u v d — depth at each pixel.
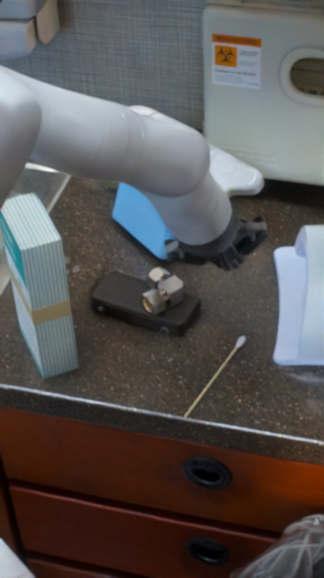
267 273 1.391
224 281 1.382
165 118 0.959
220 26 1.306
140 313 1.306
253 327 1.311
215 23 1.305
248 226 1.184
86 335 1.311
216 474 1.295
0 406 1.295
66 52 1.540
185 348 1.287
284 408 1.204
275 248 1.431
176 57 1.496
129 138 0.854
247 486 1.267
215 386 1.235
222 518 1.327
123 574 1.514
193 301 1.318
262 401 1.214
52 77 1.578
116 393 1.232
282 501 1.269
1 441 1.344
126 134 0.849
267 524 1.310
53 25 1.481
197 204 1.033
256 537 1.339
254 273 1.392
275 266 1.402
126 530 1.407
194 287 1.375
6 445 1.347
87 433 1.281
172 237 1.385
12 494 1.424
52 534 1.468
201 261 1.236
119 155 0.848
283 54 1.309
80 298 1.366
